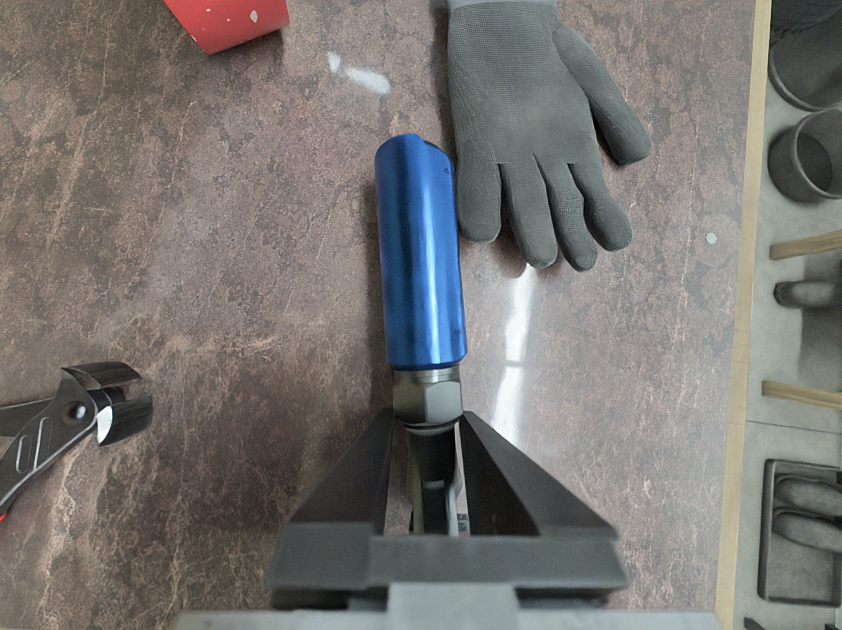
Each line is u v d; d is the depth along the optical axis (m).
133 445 0.154
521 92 0.167
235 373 0.161
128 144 0.164
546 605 0.062
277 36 0.177
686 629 0.052
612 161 0.194
